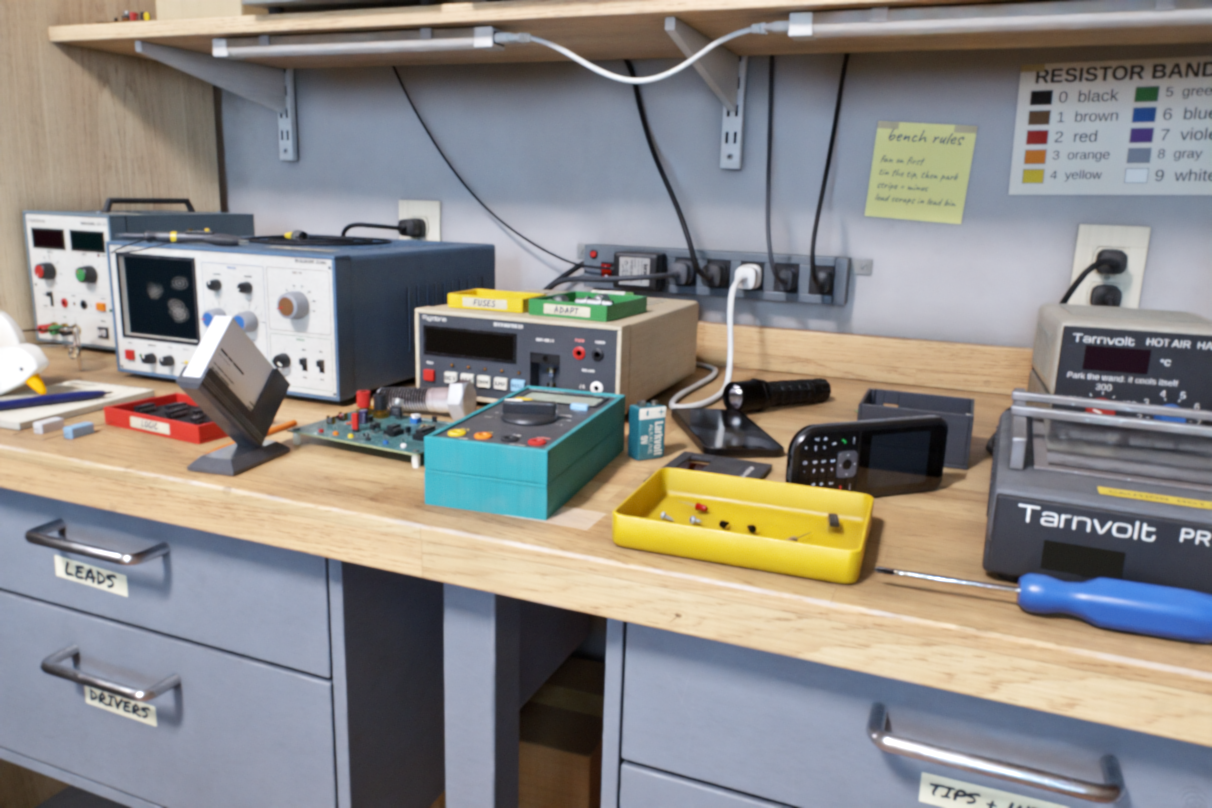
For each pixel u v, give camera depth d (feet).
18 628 2.712
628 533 1.808
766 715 1.826
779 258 3.623
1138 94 3.149
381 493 2.111
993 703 1.648
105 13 3.976
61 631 2.637
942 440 2.218
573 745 3.589
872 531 1.964
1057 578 1.654
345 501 2.049
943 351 3.492
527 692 3.294
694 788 1.924
